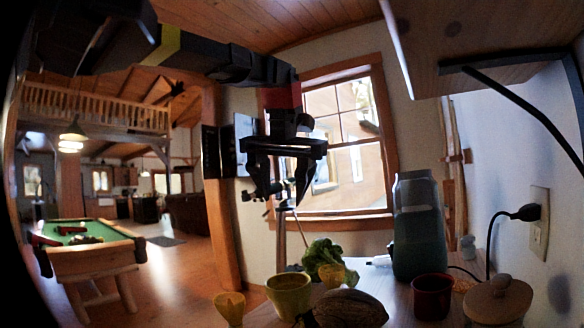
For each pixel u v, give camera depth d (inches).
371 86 77.55
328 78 80.95
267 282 18.08
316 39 82.61
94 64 4.86
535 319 6.94
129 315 49.73
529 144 11.03
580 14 2.84
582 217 5.06
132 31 4.25
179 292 79.00
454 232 37.40
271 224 84.18
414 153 66.14
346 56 77.19
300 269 64.00
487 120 19.88
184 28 63.57
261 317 17.13
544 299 6.80
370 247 69.19
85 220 82.61
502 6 3.86
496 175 18.90
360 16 72.89
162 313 58.50
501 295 6.96
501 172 17.31
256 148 15.25
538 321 6.46
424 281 16.43
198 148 449.93
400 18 4.82
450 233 37.70
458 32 5.32
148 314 54.96
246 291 86.64
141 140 207.73
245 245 89.90
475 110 23.99
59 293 36.39
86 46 3.50
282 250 60.02
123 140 186.77
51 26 2.06
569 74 5.30
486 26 4.85
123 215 274.76
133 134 197.05
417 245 20.66
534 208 9.38
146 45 5.16
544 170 9.16
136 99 305.55
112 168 288.35
